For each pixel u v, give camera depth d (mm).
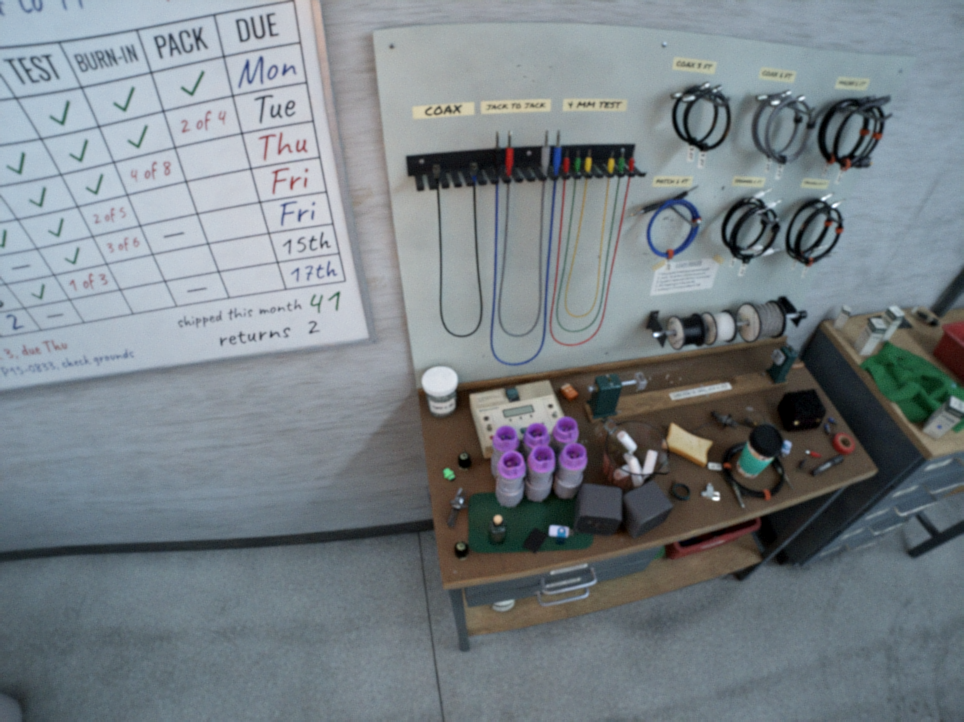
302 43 702
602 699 1452
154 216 854
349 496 1688
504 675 1535
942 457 1097
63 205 785
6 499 1424
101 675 1450
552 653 1587
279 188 878
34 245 824
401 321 1174
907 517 1472
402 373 1297
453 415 1272
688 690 1445
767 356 1403
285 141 817
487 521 1052
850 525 1375
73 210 798
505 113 841
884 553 1731
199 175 821
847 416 1366
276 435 1392
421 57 746
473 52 753
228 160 816
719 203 1047
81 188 773
